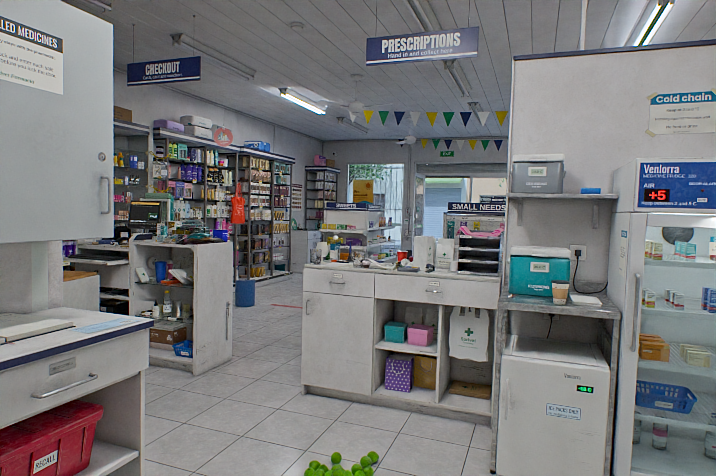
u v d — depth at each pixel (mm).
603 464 2150
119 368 1568
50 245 1777
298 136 9919
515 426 2277
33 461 1379
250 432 2751
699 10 3619
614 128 2598
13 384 1247
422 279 2964
